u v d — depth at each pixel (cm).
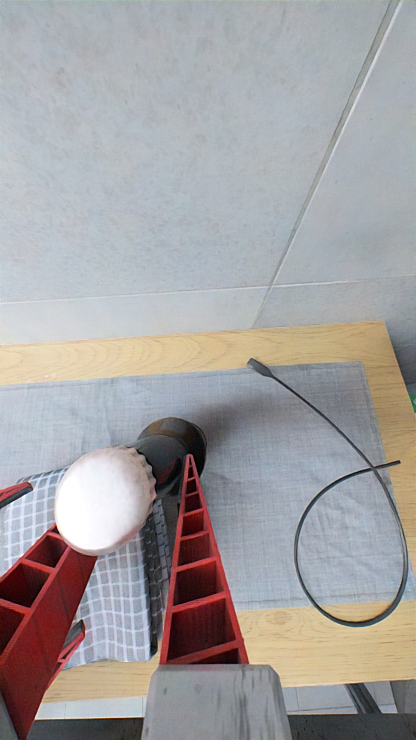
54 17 8.6
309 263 22.5
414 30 9.4
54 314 28.6
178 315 30.8
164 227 17.5
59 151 12.5
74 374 34.6
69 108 10.9
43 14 8.5
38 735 28.8
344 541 27.5
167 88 10.5
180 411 32.5
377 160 13.9
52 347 36.0
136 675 24.3
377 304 31.4
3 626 6.2
